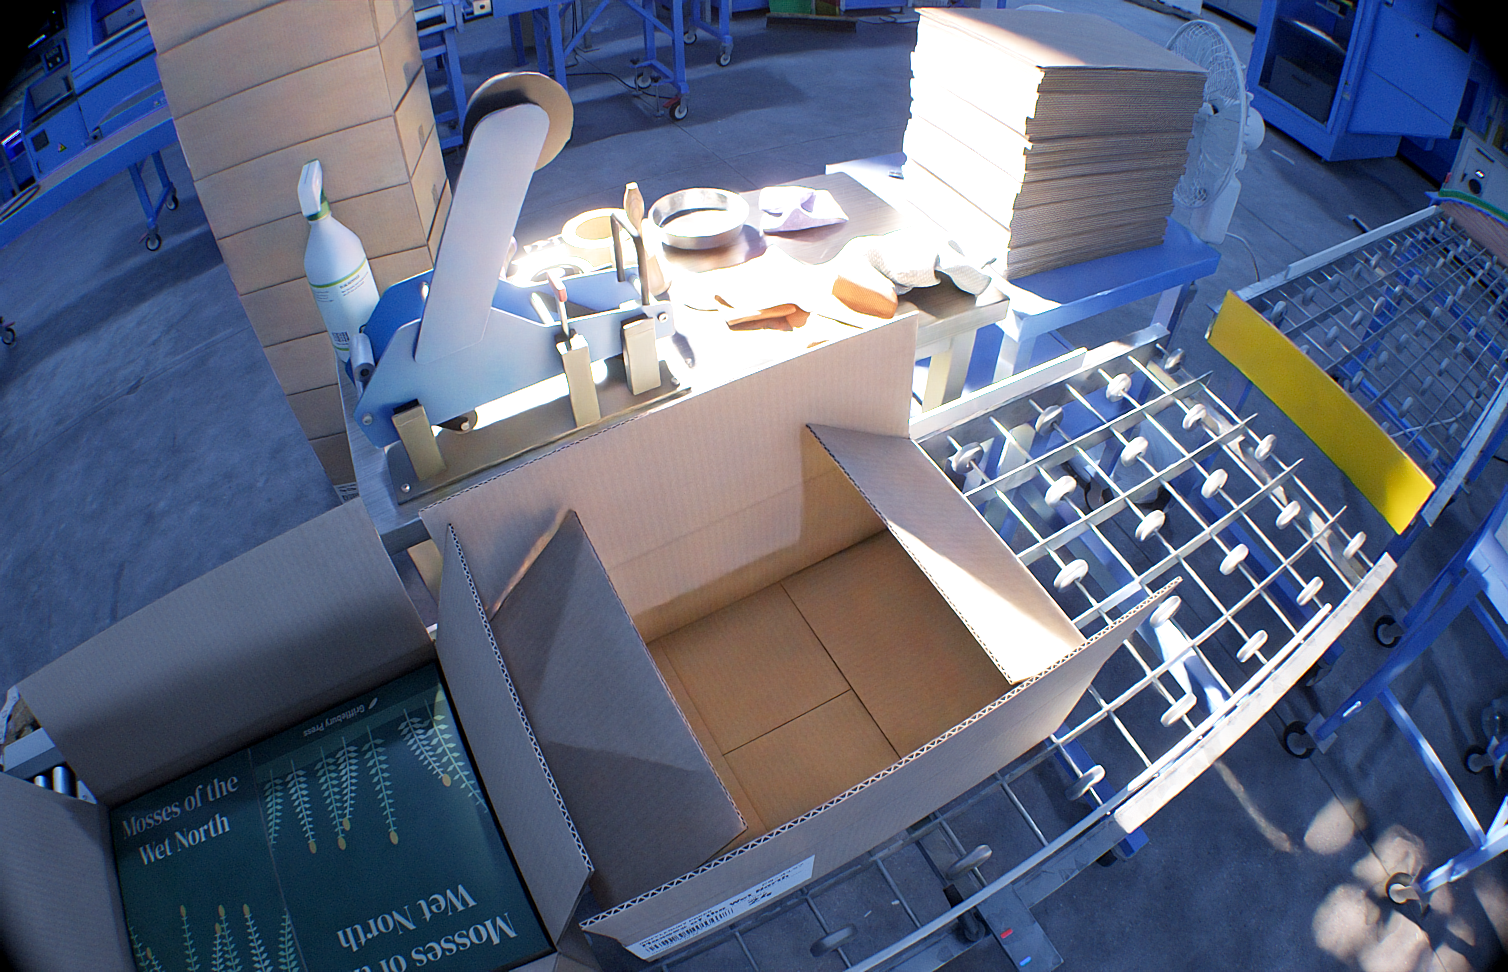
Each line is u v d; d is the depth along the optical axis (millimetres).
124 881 510
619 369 959
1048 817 1446
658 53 4160
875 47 4255
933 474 751
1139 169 1141
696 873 403
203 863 536
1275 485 982
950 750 501
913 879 1382
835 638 821
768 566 839
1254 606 1741
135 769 560
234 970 477
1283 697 1574
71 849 473
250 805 577
